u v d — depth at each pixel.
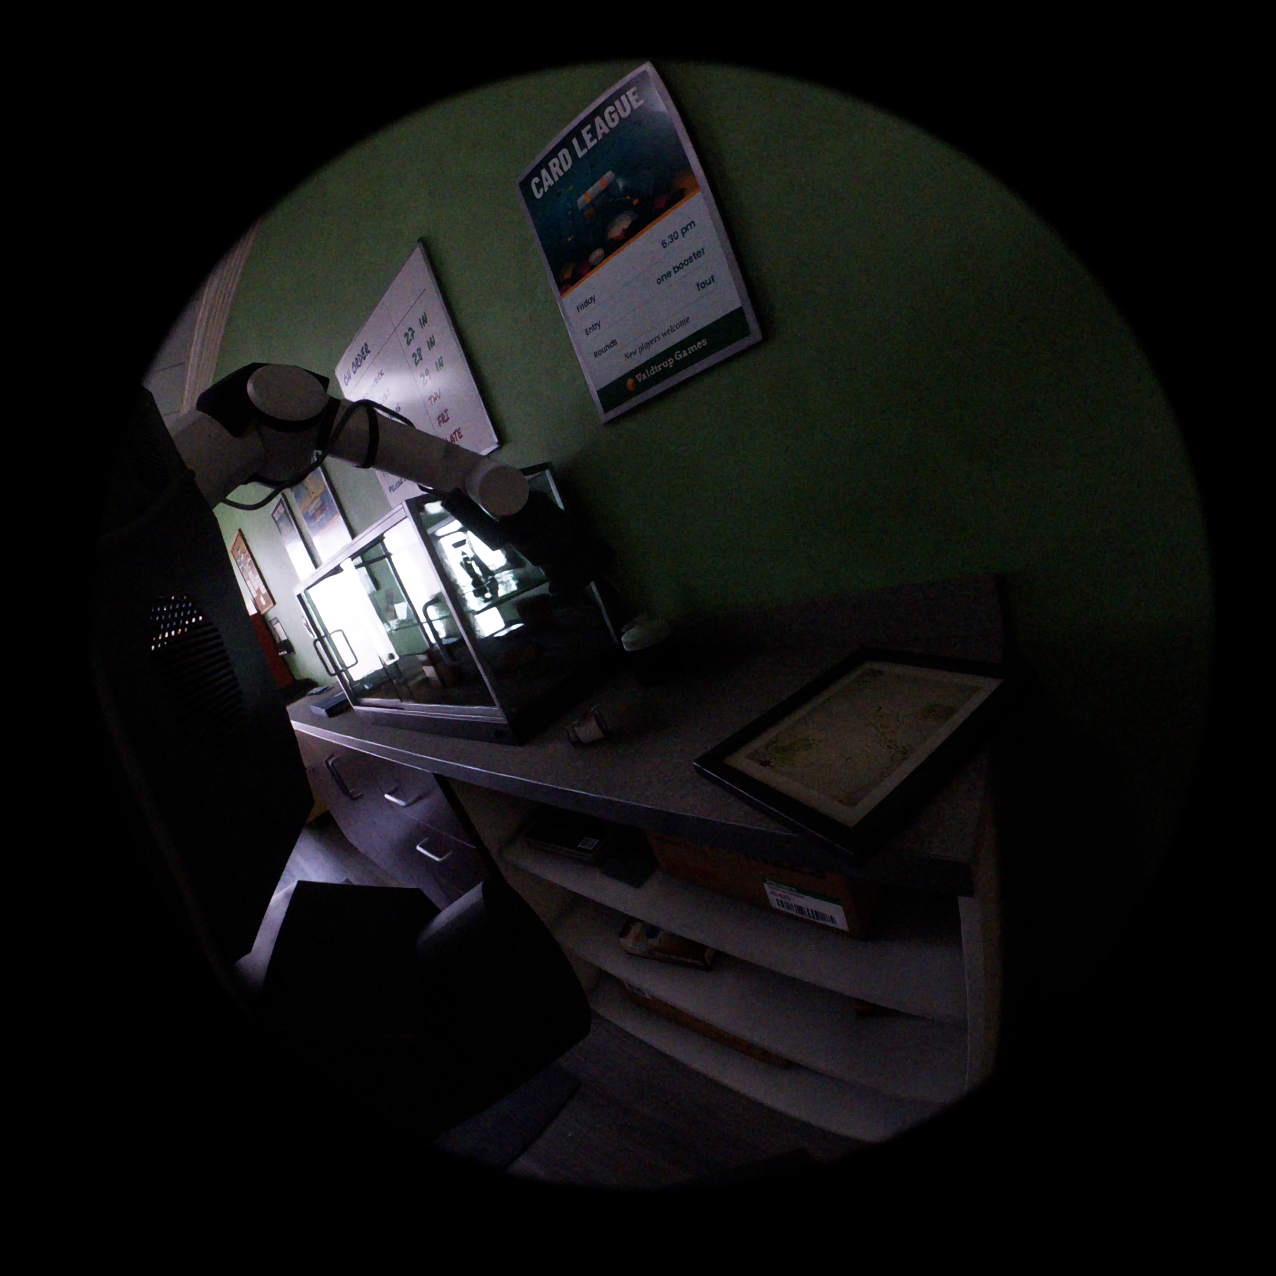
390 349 1.132
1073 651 0.576
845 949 0.580
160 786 0.149
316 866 2.562
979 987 0.398
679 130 0.568
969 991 0.407
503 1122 0.997
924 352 0.545
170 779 0.157
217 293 1.621
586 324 0.787
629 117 0.592
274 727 0.277
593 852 0.886
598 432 0.884
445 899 1.512
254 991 0.191
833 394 0.629
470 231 0.855
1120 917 0.645
